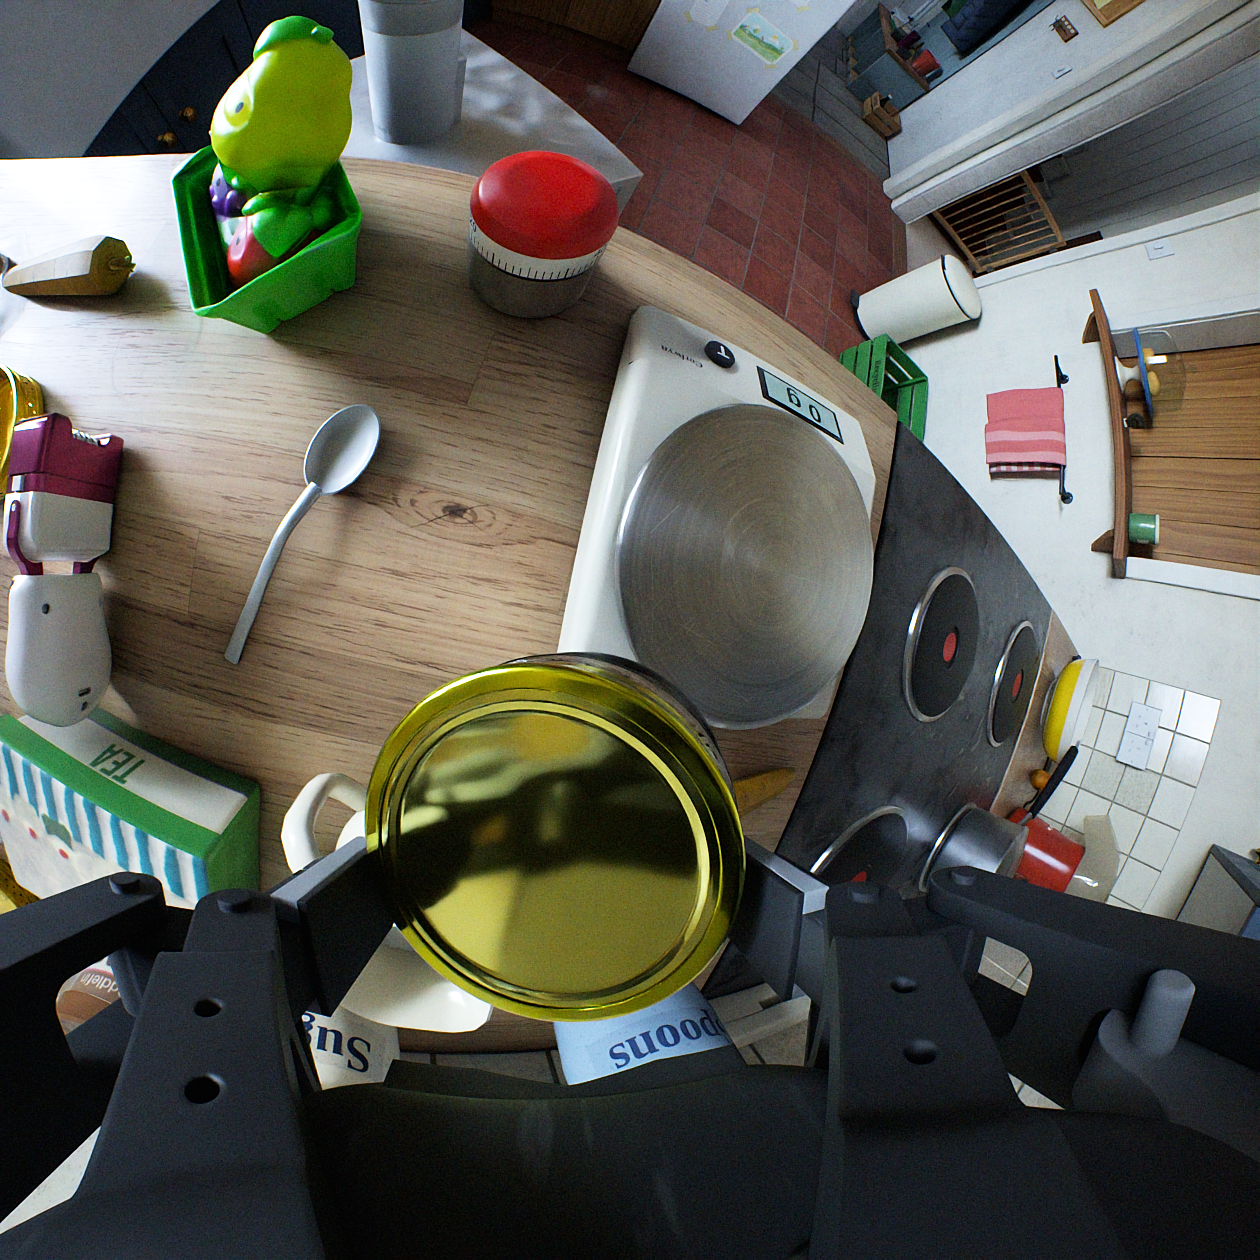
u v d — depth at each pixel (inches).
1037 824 21.12
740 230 41.78
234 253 2.89
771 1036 12.03
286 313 4.51
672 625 6.58
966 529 12.80
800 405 7.61
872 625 11.30
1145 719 18.60
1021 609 16.53
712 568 6.66
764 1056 10.97
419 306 5.68
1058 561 30.32
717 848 2.38
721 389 6.61
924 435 48.95
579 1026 8.06
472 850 2.55
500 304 5.89
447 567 6.92
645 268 6.92
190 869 3.56
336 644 6.41
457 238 5.52
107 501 3.71
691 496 6.28
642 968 2.38
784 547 7.13
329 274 4.28
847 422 8.51
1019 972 14.22
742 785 9.58
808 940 2.04
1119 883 16.79
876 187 48.48
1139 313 15.05
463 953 2.48
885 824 13.67
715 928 2.30
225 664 5.61
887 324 47.14
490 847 2.54
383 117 6.54
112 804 3.04
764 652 7.38
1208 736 12.43
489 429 6.68
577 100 28.75
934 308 38.96
